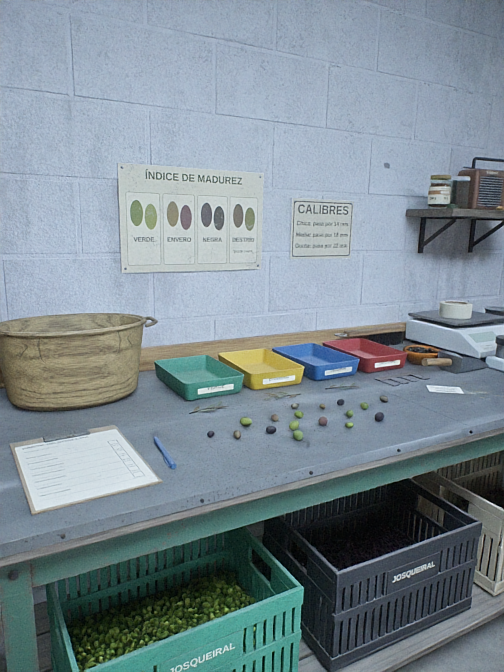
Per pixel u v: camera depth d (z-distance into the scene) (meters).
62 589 1.252
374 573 1.266
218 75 1.493
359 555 1.579
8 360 1.155
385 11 1.717
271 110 1.595
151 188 1.464
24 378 1.160
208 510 0.870
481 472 1.985
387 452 1.051
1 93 1.248
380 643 1.336
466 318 1.865
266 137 1.608
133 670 0.978
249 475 0.920
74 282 1.423
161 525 0.872
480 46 1.949
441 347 1.850
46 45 1.272
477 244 2.173
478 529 1.431
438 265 2.091
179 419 1.172
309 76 1.633
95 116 1.360
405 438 1.094
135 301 1.517
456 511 1.500
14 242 1.331
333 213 1.781
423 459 1.165
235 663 1.105
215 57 1.480
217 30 1.465
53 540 0.749
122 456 0.973
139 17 1.361
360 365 1.578
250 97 1.553
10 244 1.328
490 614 1.490
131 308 1.516
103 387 1.223
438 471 1.860
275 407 1.261
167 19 1.395
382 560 1.269
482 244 2.188
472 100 1.987
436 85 1.889
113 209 1.432
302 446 1.044
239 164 1.583
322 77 1.656
